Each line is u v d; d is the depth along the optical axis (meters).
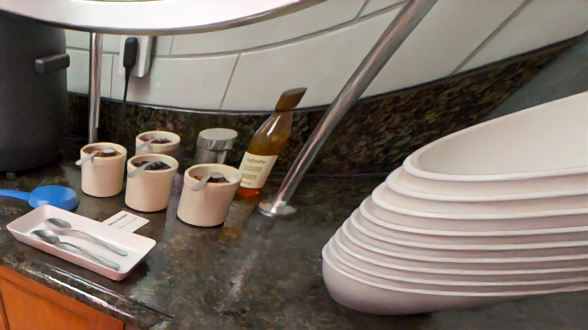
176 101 0.832
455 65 0.668
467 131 0.407
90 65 0.712
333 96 0.711
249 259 0.541
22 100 0.678
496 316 0.439
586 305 0.448
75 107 0.976
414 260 0.376
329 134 0.580
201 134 0.690
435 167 0.417
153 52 0.815
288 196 0.641
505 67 0.653
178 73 0.805
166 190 0.638
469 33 0.657
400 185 0.379
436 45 0.665
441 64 0.670
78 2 0.426
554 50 0.643
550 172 0.330
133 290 0.484
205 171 0.631
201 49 0.767
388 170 0.720
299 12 0.695
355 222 0.408
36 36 0.648
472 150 0.417
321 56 0.700
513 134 0.415
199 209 0.596
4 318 0.772
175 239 0.588
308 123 0.727
